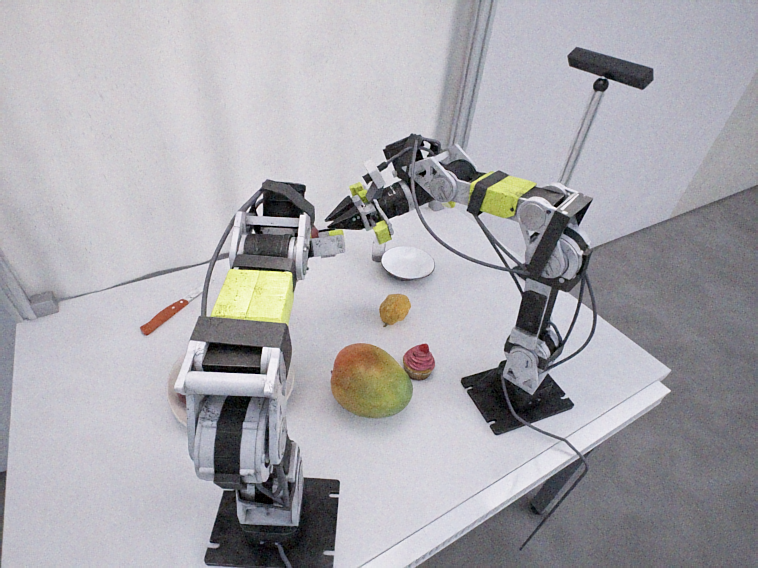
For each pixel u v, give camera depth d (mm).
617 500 1429
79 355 848
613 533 1349
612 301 2214
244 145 963
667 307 2200
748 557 1314
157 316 921
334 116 1041
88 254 932
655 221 2829
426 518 649
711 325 2113
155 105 832
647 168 2338
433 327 959
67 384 796
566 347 933
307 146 1053
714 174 2850
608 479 1484
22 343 863
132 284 1016
